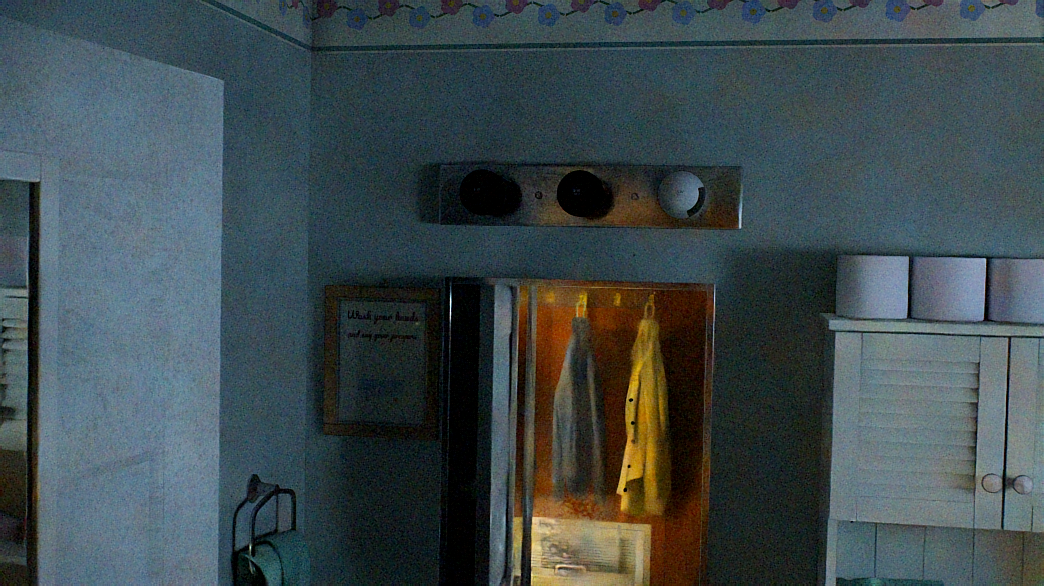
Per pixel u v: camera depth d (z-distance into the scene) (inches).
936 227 74.39
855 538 75.71
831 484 68.09
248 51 72.13
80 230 40.27
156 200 44.94
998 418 66.13
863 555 75.64
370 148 81.75
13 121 36.56
